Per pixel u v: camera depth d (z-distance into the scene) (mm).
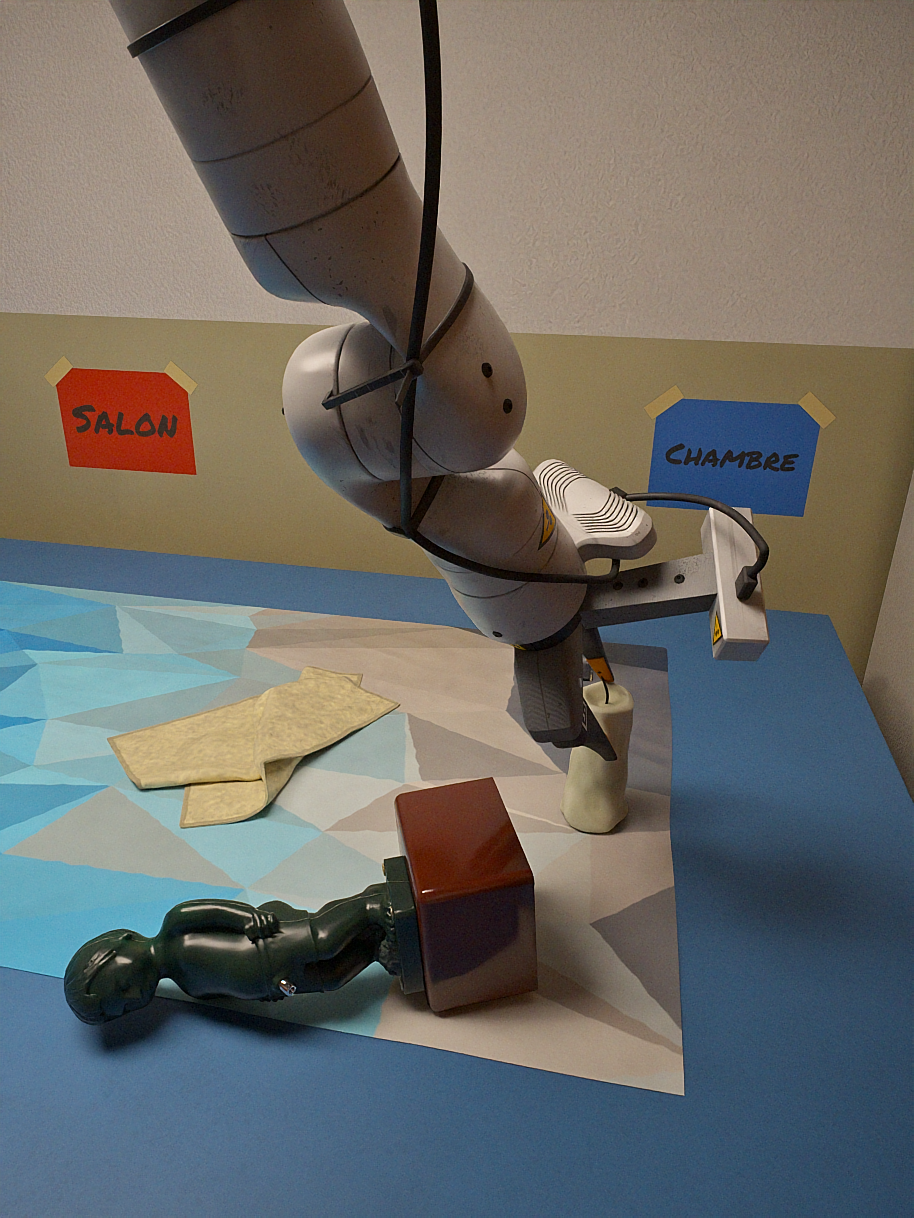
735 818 724
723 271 1081
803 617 1099
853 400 1114
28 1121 472
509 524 421
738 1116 482
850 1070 510
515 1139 468
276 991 504
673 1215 433
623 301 1115
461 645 1007
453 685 920
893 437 1123
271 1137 466
